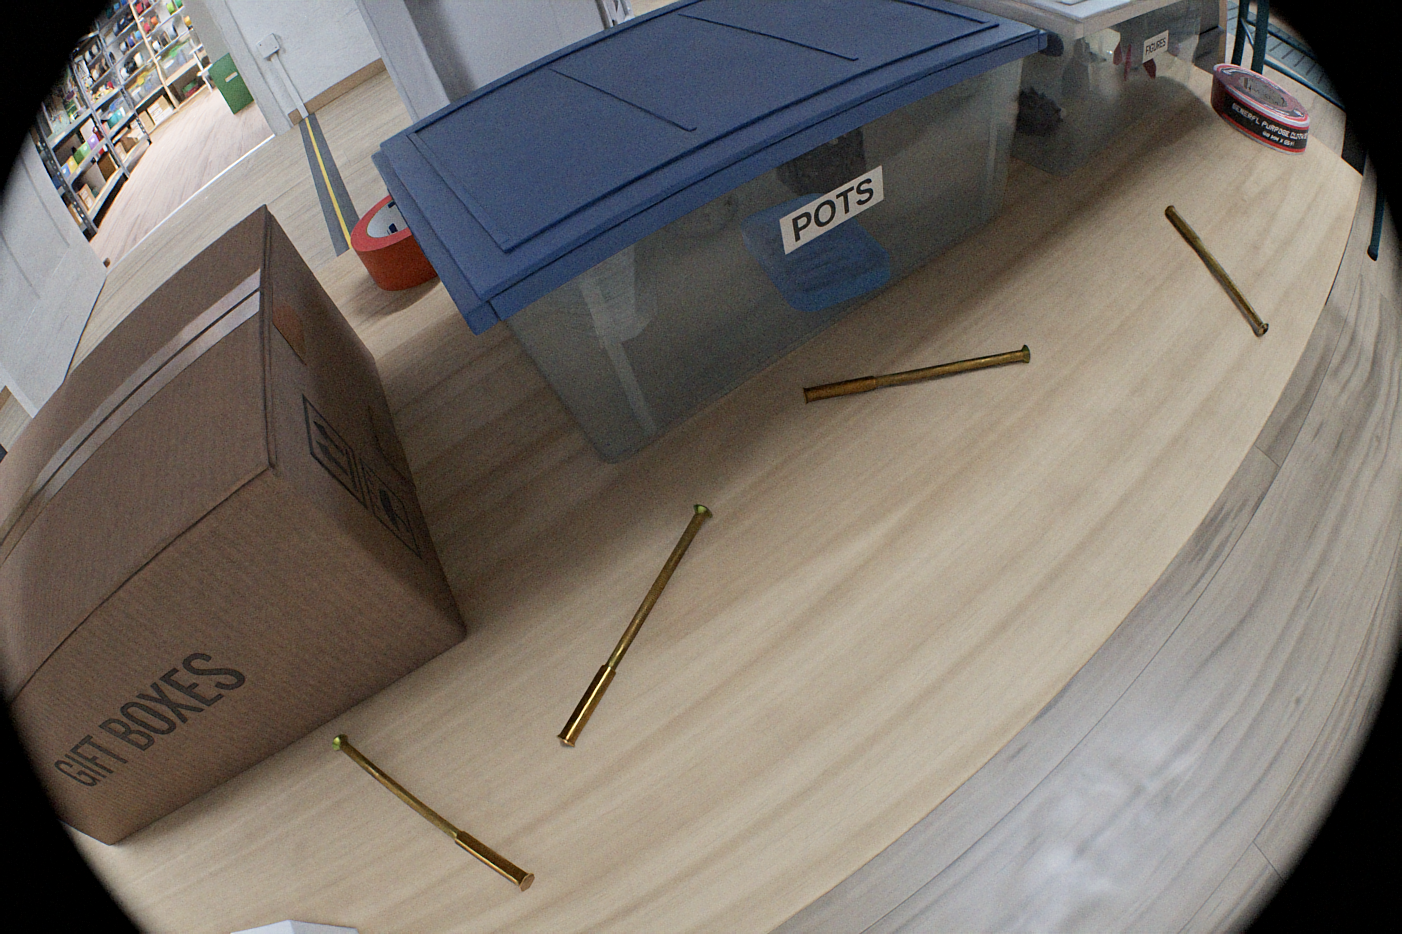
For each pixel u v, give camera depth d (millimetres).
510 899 246
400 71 1052
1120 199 424
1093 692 429
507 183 306
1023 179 458
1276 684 372
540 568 348
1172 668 418
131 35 3562
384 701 318
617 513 359
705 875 240
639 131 307
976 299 393
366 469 325
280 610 252
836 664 284
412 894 251
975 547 300
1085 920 327
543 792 275
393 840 270
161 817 286
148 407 261
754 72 325
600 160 297
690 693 291
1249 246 369
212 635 237
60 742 207
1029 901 351
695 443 375
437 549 371
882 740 258
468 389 448
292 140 1800
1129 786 377
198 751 273
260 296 290
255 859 269
